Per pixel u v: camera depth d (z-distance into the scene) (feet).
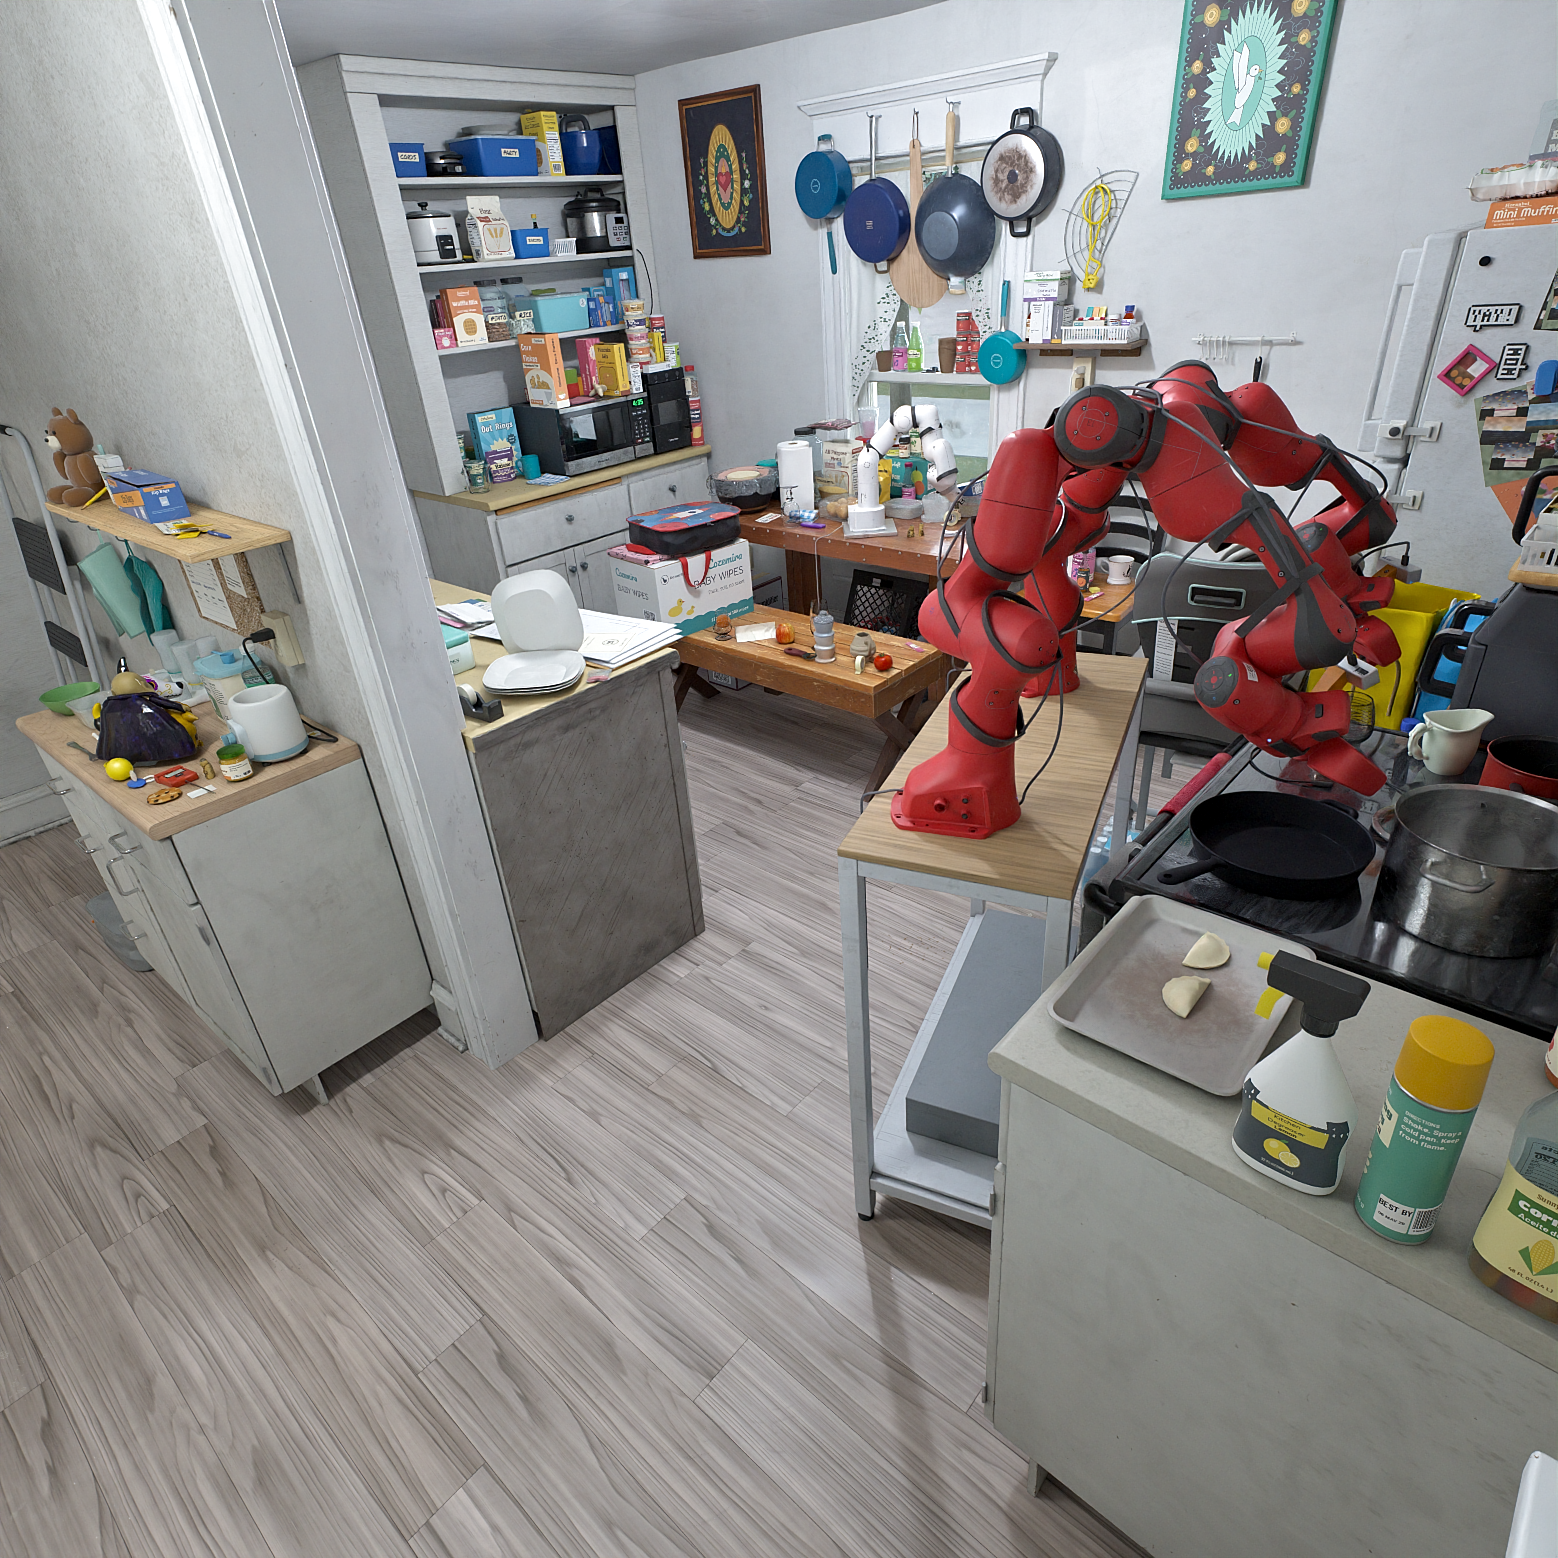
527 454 15.316
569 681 7.722
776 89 13.294
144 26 5.287
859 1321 6.261
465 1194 7.316
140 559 8.999
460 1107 8.059
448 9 9.881
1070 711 6.668
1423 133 9.224
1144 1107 3.816
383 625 6.529
